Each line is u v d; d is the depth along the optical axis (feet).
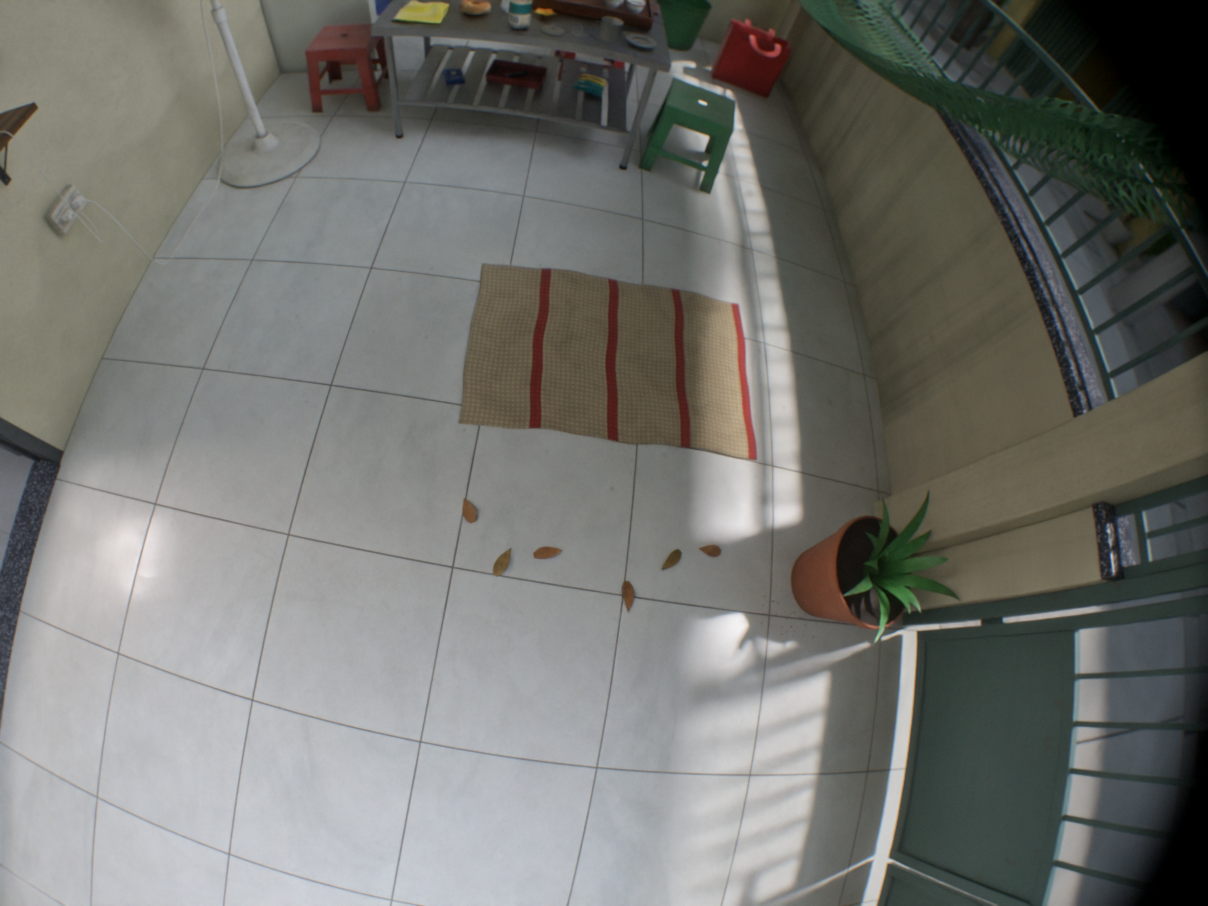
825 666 3.402
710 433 3.934
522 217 4.595
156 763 3.092
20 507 3.620
